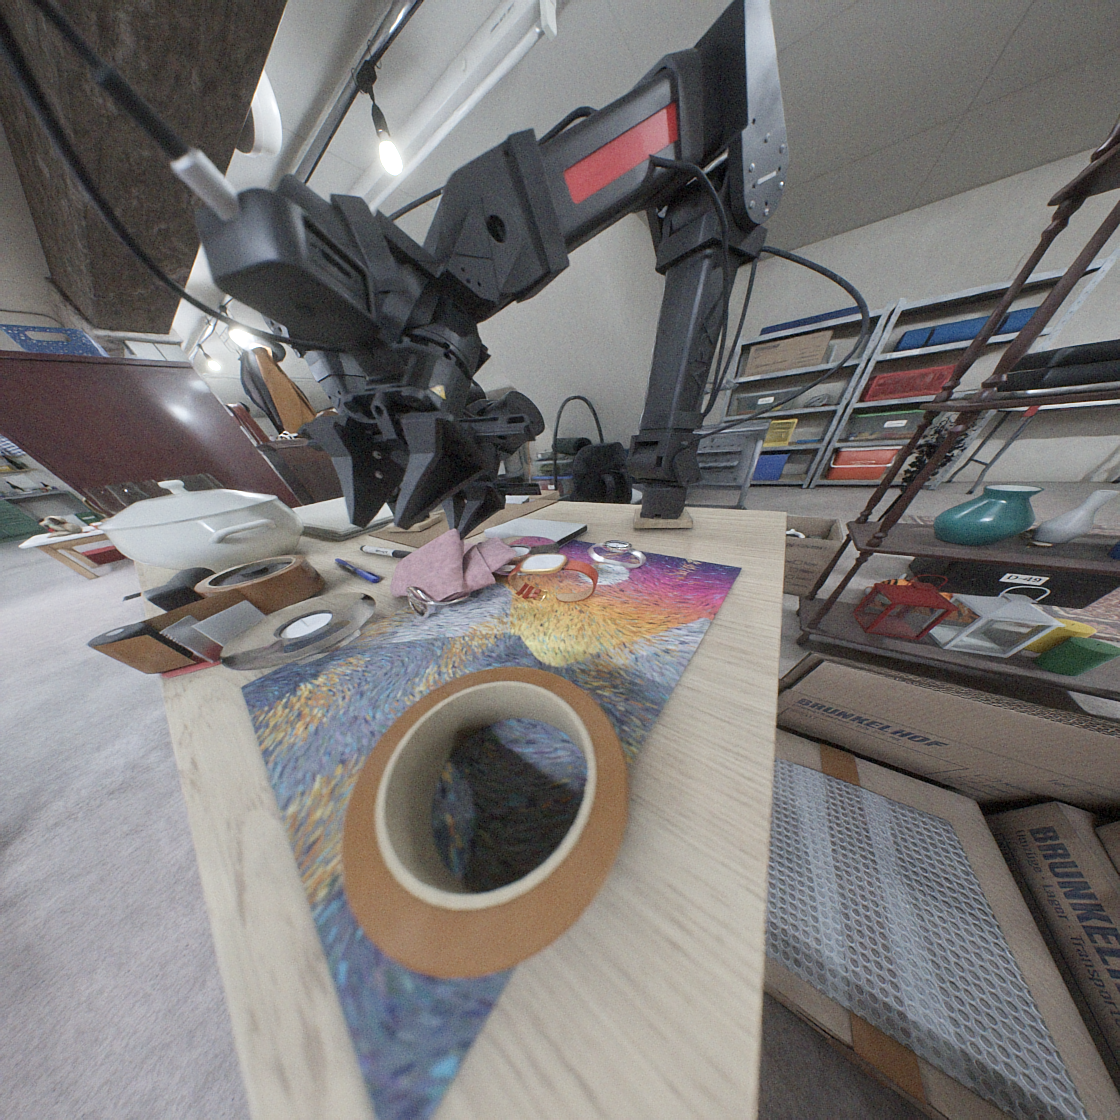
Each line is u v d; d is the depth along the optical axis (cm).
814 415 273.8
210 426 141.5
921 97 116.5
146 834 70.7
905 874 39.4
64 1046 45.2
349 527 56.1
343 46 82.4
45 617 196.2
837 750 53.9
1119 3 93.5
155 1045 44.4
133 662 22.5
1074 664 70.4
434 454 16.3
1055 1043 28.5
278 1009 8.8
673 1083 7.2
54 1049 45.0
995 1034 29.2
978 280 193.0
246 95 72.8
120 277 133.0
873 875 39.5
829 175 151.9
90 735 100.3
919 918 36.0
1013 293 54.4
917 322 214.7
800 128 123.7
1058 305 43.6
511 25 78.8
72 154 8.5
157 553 37.4
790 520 138.6
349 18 77.2
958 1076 27.7
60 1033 46.3
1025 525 62.4
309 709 19.0
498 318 207.3
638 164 19.1
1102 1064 27.4
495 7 78.4
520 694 14.6
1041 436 217.2
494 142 114.4
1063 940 33.8
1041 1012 29.9
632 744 14.7
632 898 10.1
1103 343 44.4
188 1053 43.5
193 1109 39.7
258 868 12.0
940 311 207.1
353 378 40.9
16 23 62.8
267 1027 8.6
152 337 189.0
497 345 232.6
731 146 20.5
